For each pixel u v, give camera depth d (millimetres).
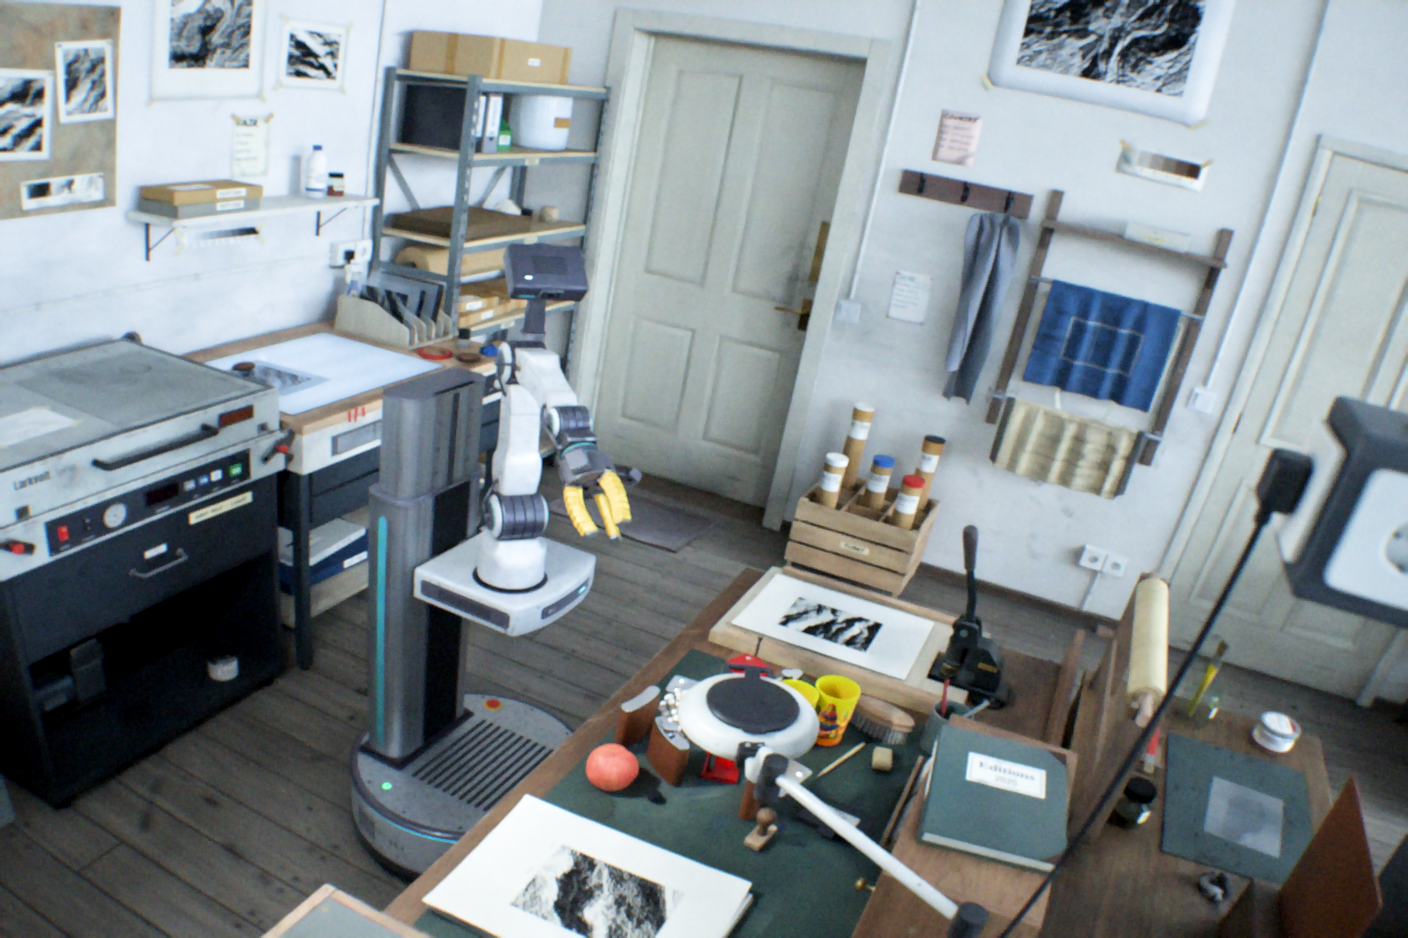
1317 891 1191
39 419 1995
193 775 2373
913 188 3575
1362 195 2962
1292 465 563
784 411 4292
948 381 3747
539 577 2019
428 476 1970
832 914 1399
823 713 1764
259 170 2936
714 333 4299
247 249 3018
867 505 3820
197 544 2323
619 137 4003
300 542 2676
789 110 3831
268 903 2037
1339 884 1128
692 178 4095
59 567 1953
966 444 3852
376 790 2141
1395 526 507
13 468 1763
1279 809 1724
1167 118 3141
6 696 2008
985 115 3394
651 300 4365
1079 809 1572
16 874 1934
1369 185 2945
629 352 4510
